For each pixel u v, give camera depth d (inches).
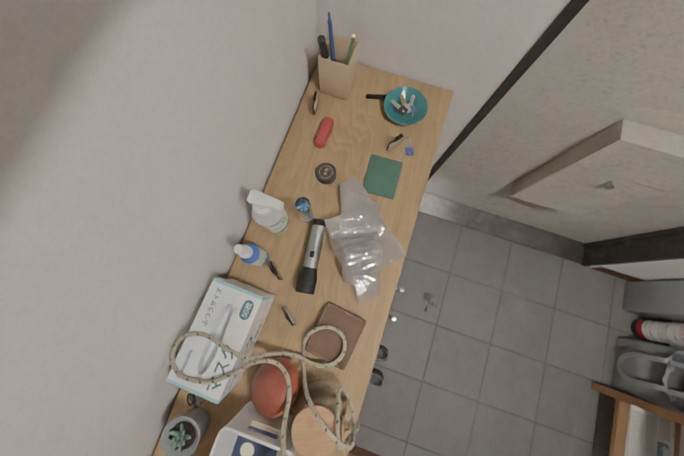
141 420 16.93
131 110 9.49
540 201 42.53
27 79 6.60
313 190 23.41
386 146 24.27
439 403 50.63
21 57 6.37
